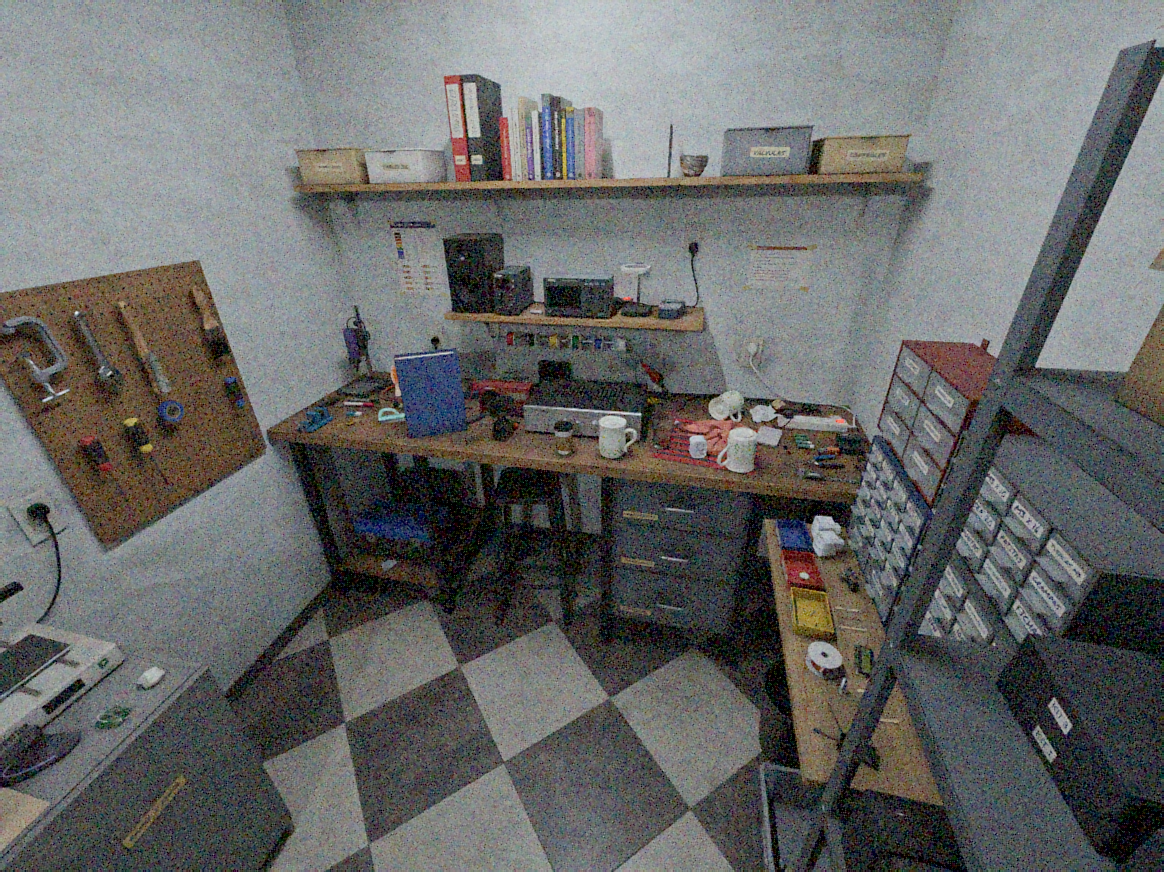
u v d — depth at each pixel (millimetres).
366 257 2157
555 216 1894
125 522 1413
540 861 1404
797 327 1875
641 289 1945
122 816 976
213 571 1721
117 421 1369
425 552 2213
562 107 1554
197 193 1545
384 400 2100
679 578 1783
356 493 2440
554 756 1659
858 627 1128
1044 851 427
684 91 1620
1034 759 494
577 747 1683
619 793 1555
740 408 1887
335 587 2343
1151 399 359
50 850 863
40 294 1184
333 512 2290
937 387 985
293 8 1775
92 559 1360
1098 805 421
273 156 1800
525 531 2676
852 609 1173
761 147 1460
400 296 2206
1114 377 435
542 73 1689
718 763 1629
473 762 1647
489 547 2608
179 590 1608
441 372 1710
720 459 1524
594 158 1582
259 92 1721
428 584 2151
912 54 1451
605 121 1711
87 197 1273
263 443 1850
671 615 1876
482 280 1835
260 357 1826
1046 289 409
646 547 1752
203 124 1543
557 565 2010
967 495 533
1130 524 640
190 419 1570
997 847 430
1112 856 423
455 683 1906
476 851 1428
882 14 1427
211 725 1151
